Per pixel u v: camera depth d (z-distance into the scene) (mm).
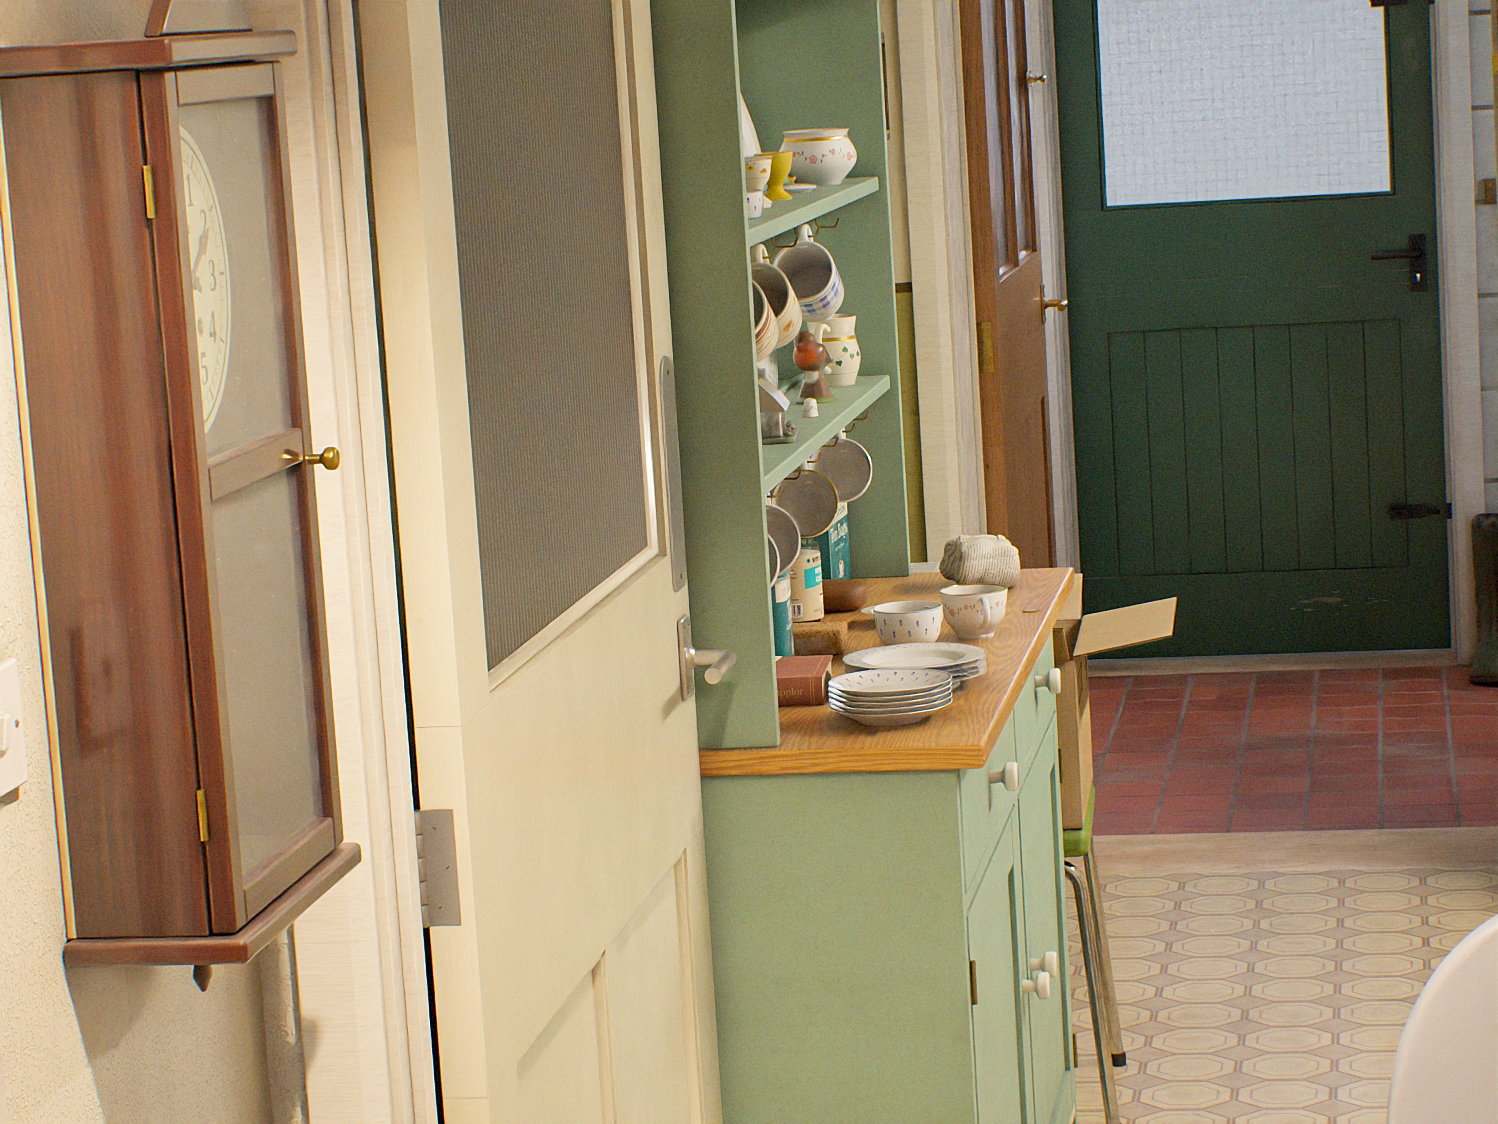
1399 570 9291
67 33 2686
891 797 4145
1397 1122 3475
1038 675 5078
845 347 5150
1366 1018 6108
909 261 7102
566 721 3497
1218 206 9224
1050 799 5268
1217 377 9298
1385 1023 6072
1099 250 9289
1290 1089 5746
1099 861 7299
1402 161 9133
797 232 4787
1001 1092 4517
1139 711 8801
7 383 2545
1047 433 8383
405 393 3069
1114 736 8527
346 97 2957
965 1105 4187
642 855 3821
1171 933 6732
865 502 5318
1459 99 8919
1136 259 9277
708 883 4196
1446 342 9031
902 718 4216
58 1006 2598
